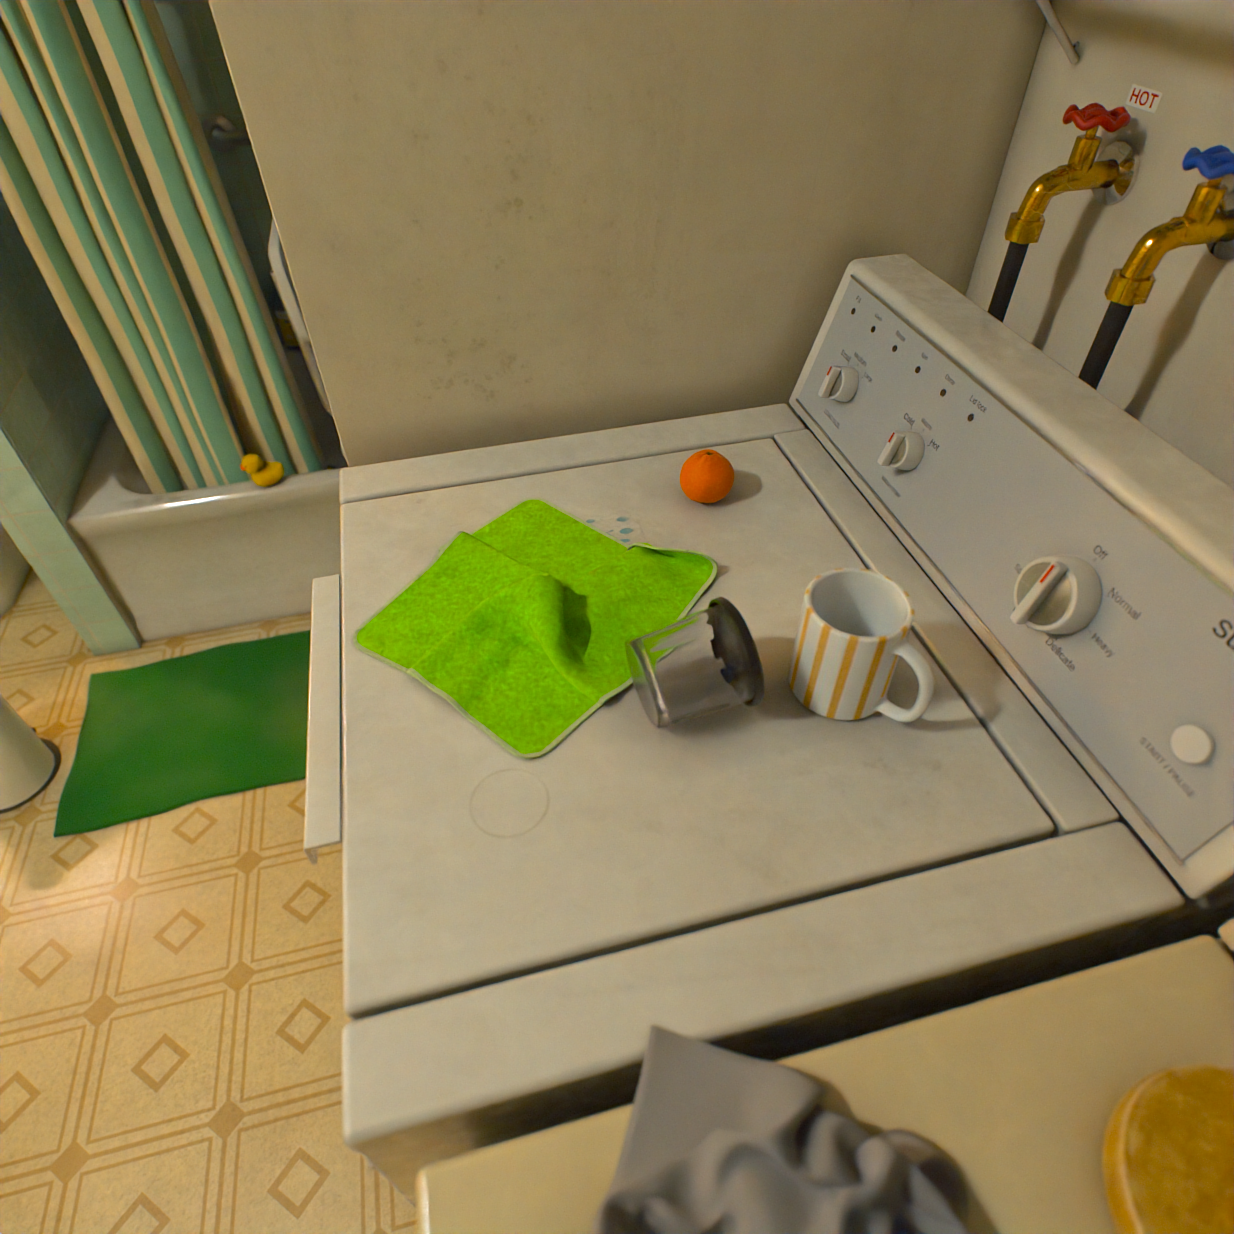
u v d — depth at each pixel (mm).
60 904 1511
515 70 729
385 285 829
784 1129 403
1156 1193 392
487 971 503
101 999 1385
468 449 985
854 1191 384
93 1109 1265
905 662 684
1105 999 485
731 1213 392
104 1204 1176
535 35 715
